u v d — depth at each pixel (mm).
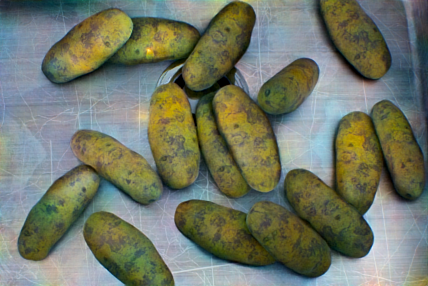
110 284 792
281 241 738
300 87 773
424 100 834
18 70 843
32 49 849
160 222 807
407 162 775
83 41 793
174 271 796
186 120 800
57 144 824
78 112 833
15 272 794
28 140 825
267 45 851
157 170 819
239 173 788
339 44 828
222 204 811
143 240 770
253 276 795
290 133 829
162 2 862
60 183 770
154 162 821
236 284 793
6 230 804
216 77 818
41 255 777
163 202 811
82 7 860
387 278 795
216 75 816
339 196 775
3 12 859
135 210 809
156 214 809
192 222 776
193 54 811
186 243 802
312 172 789
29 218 771
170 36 817
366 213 810
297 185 780
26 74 842
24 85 839
